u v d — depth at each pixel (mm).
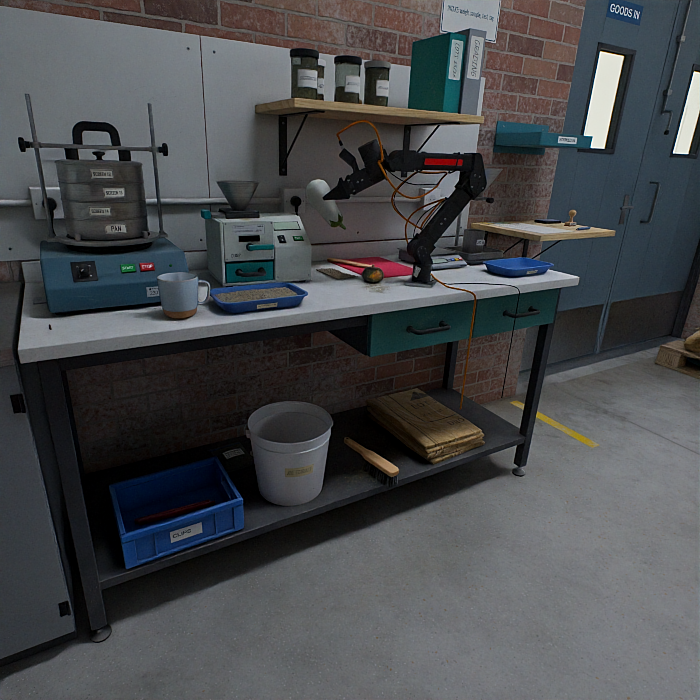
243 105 1637
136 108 1490
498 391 2830
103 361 1137
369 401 2170
